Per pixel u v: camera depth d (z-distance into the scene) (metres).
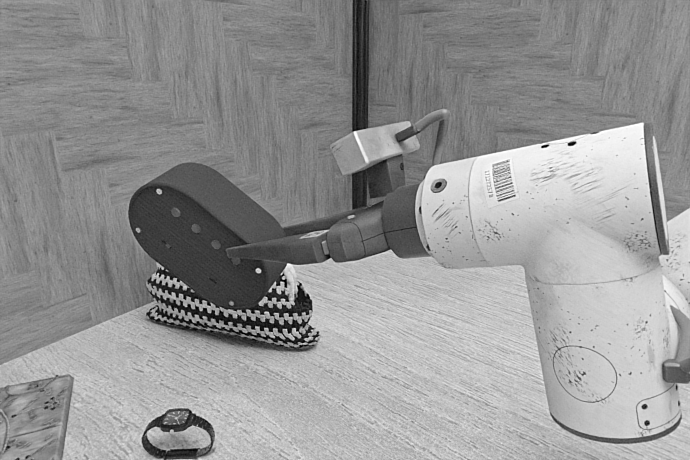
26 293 0.694
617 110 0.882
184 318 0.730
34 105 0.653
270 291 0.682
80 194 0.725
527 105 0.976
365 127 1.222
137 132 0.777
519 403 0.602
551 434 0.552
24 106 0.644
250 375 0.659
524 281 0.936
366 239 0.354
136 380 0.650
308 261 0.358
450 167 0.335
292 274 0.695
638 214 0.258
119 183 0.770
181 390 0.630
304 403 0.605
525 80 0.966
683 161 0.841
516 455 0.523
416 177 1.181
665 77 0.825
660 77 0.830
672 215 0.873
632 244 0.270
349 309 0.834
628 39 0.843
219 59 0.871
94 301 0.777
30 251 0.686
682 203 0.859
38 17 0.636
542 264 0.297
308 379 0.650
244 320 0.695
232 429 0.562
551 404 0.326
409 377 0.653
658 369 0.285
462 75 1.043
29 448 0.517
